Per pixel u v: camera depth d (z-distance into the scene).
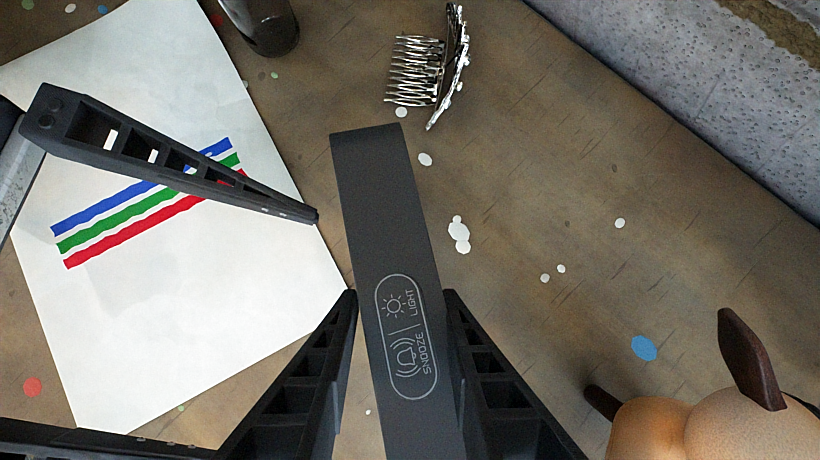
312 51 0.301
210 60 0.299
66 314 0.266
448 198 0.277
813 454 0.121
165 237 0.275
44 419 0.256
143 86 0.298
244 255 0.272
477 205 0.276
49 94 0.133
